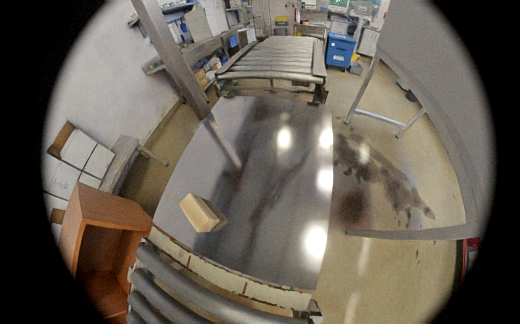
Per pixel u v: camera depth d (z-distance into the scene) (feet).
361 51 7.840
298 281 0.701
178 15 3.331
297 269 0.748
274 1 6.969
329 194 1.001
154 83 4.024
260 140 1.330
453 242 1.449
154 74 3.845
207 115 1.639
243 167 1.193
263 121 1.464
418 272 1.552
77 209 0.505
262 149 1.273
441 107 0.656
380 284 1.764
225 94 2.203
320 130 1.336
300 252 0.809
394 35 1.140
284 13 7.916
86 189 0.810
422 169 3.025
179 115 5.483
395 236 1.153
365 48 7.437
